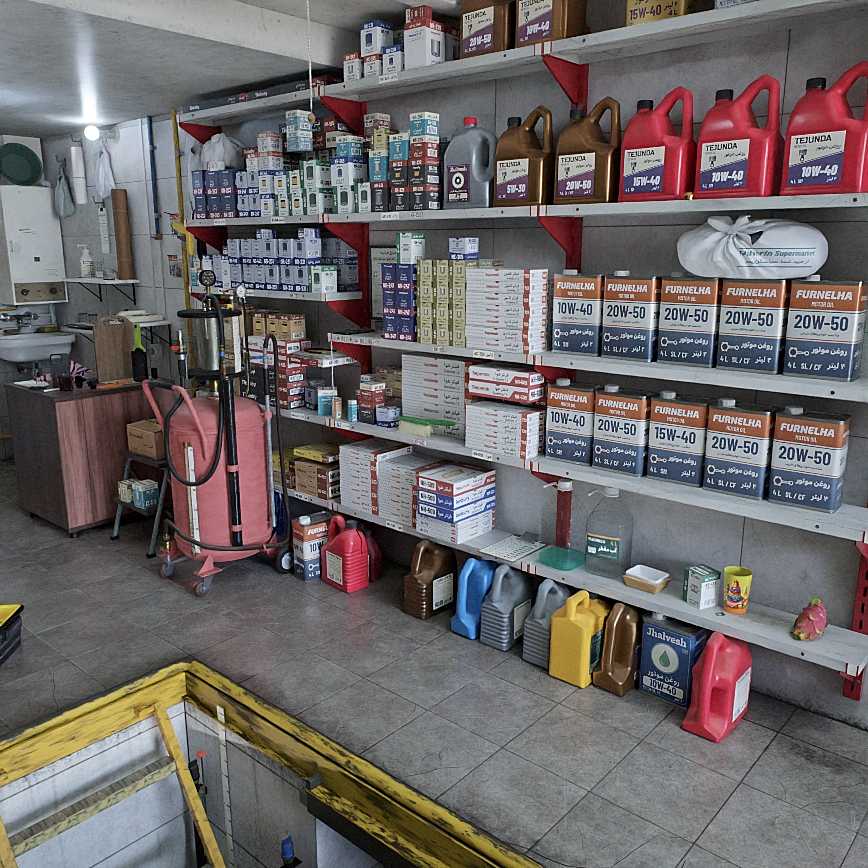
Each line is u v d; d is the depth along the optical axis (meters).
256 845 2.513
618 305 2.458
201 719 2.609
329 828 2.313
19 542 3.830
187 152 4.072
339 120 3.183
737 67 2.248
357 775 2.127
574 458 2.640
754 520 2.444
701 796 2.059
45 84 3.387
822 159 1.981
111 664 2.713
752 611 2.403
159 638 2.892
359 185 2.997
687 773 2.148
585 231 2.653
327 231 3.486
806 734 2.317
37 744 2.303
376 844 2.029
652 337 2.412
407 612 3.076
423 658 2.748
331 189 3.199
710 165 2.171
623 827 1.949
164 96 3.667
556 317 2.615
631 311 2.431
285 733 2.334
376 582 3.368
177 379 4.519
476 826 1.955
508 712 2.430
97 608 3.132
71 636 2.909
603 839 1.910
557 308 2.607
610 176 2.378
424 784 2.106
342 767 2.178
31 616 3.066
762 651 2.501
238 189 3.481
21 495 4.147
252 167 3.391
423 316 2.894
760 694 2.524
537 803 2.034
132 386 3.956
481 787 2.094
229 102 3.426
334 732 2.332
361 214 3.008
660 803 2.033
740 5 2.002
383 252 3.272
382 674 2.646
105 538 3.880
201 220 3.700
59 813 2.272
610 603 2.846
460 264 2.739
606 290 2.478
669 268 2.483
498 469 3.079
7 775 2.216
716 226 2.176
